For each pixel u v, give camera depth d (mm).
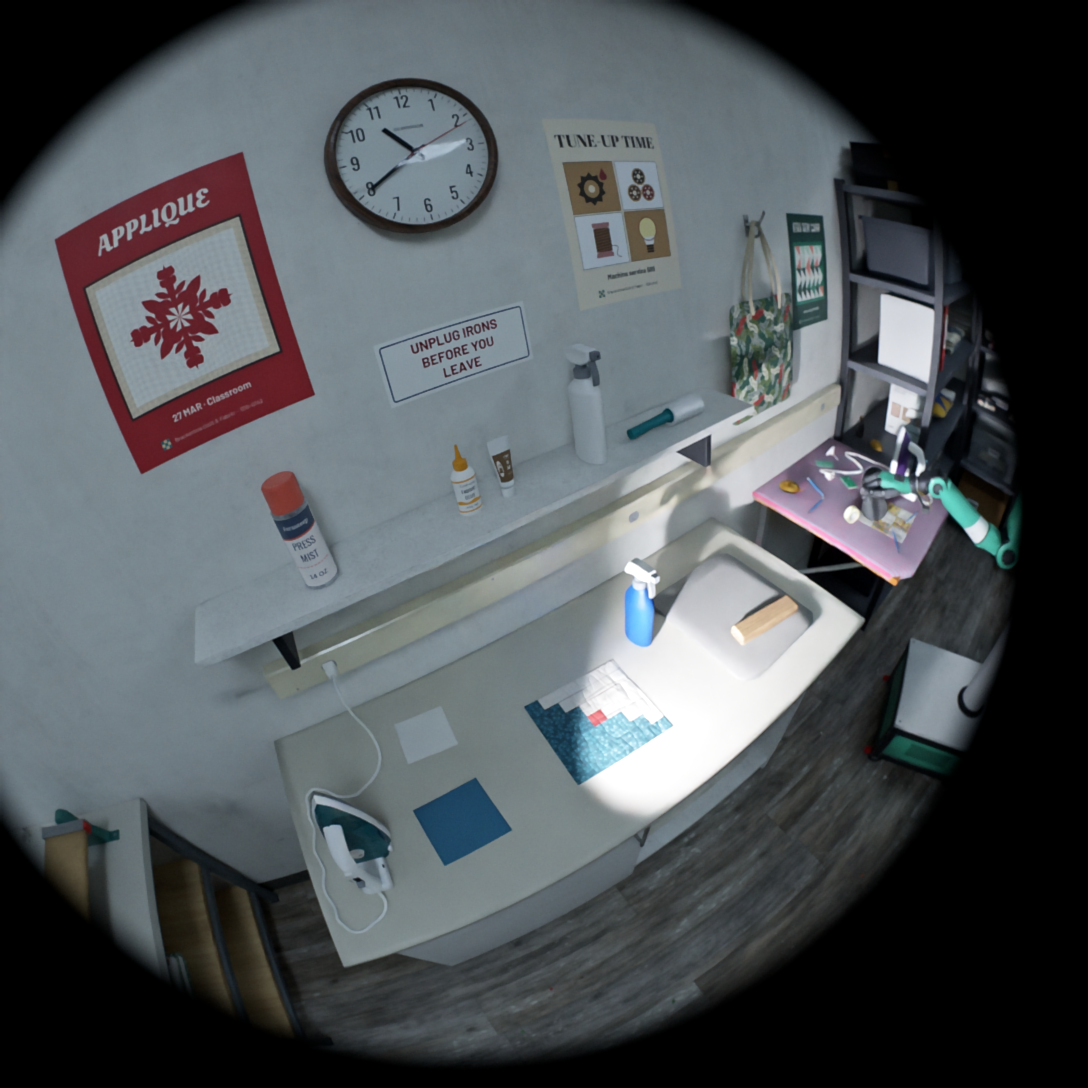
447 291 821
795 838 1181
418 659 1171
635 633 1101
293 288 711
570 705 1031
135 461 708
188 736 984
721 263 1043
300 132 586
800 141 966
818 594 1066
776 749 1519
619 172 830
